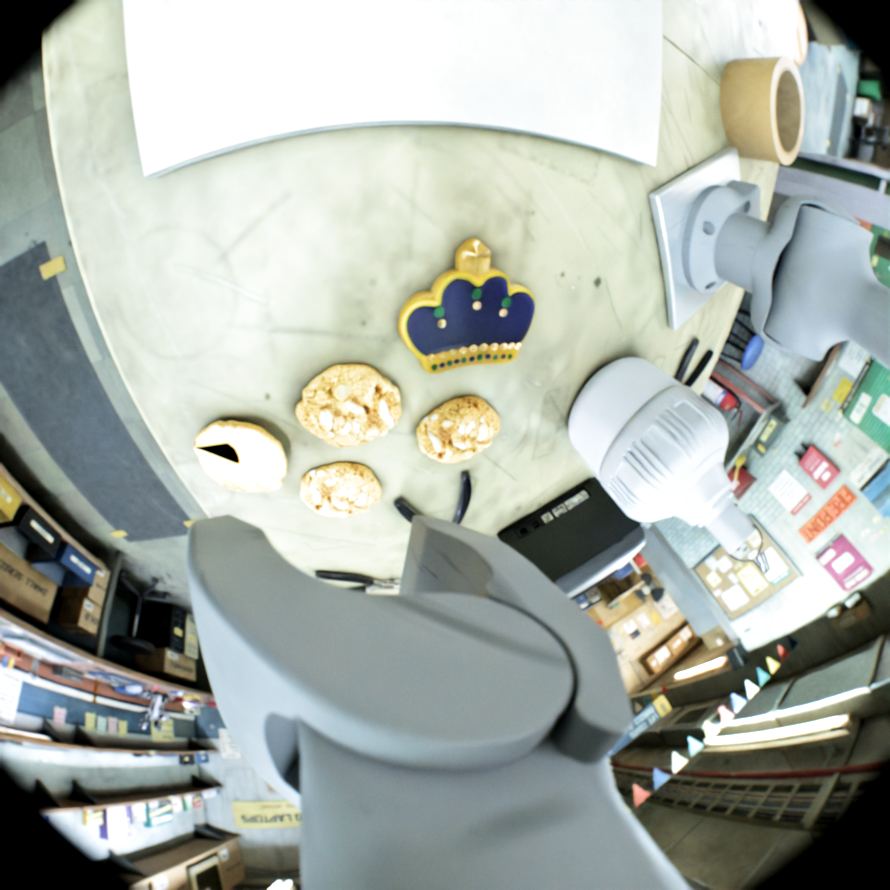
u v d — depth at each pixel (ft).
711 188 0.513
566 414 0.942
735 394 5.733
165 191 0.284
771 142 0.346
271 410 0.603
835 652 2.677
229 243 0.385
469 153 0.418
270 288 0.460
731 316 0.973
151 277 0.353
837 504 3.402
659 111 0.374
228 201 0.343
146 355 0.422
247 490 0.650
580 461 1.159
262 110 0.253
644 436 0.663
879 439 2.494
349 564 1.073
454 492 0.991
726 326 1.001
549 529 1.164
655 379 0.720
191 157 0.253
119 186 0.239
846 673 1.659
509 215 0.514
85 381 2.367
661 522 8.929
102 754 1.898
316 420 0.615
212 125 0.237
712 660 9.255
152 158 0.225
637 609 16.585
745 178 0.556
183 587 5.435
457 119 0.346
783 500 4.788
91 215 0.237
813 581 3.748
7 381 1.669
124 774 2.012
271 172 0.342
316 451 0.709
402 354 0.634
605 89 0.337
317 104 0.276
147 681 3.243
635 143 0.422
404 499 0.929
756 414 5.444
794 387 4.358
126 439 3.058
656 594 8.106
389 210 0.449
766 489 5.278
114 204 0.251
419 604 0.211
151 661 4.316
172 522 4.206
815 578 3.711
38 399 2.063
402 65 0.267
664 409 0.646
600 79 0.322
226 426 0.539
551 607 0.230
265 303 0.472
